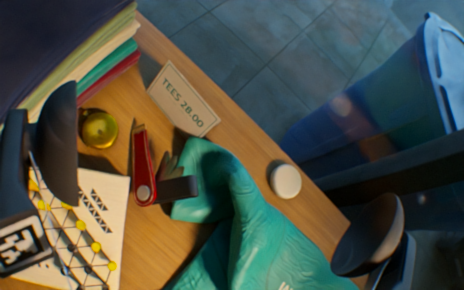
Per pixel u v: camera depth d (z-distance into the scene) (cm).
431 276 158.9
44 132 7.2
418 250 158.3
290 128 138.6
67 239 30.1
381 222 11.8
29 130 7.7
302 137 117.0
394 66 73.0
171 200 36.3
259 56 148.2
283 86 148.4
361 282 46.7
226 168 38.1
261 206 37.2
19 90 23.3
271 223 37.2
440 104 54.7
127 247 35.7
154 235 37.4
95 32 30.0
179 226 38.8
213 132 44.0
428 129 59.0
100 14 27.7
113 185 33.7
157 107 42.0
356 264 11.3
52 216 30.1
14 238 5.9
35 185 28.2
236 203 36.5
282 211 44.7
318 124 108.4
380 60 188.6
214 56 138.7
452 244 147.4
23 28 24.4
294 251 41.9
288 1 169.1
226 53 141.6
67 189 7.5
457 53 69.9
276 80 147.9
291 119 144.8
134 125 40.1
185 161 40.4
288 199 45.5
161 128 41.4
